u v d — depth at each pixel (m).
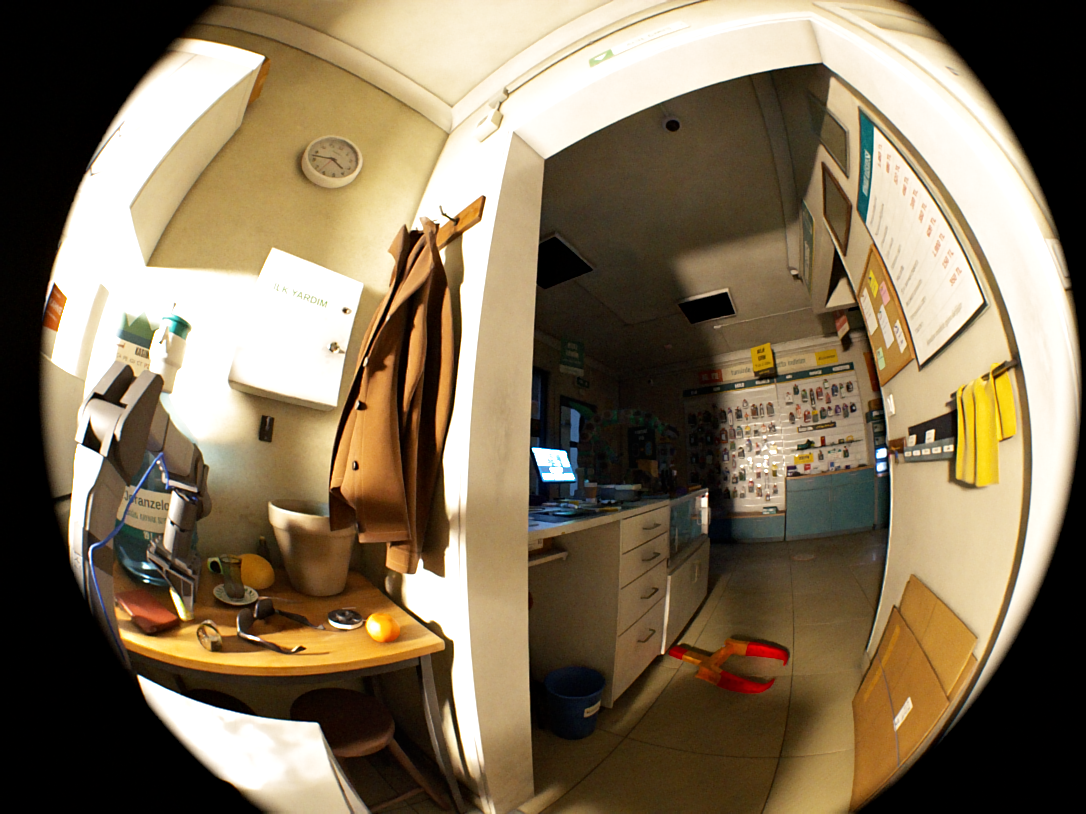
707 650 1.266
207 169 0.393
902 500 0.686
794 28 0.271
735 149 1.387
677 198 1.879
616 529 1.039
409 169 1.106
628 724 0.758
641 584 1.116
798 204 1.554
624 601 0.993
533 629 1.125
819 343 3.748
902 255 0.512
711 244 2.307
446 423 0.593
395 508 0.470
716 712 0.722
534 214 0.820
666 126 1.297
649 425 2.127
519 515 0.614
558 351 4.430
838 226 0.995
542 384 4.188
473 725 0.389
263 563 0.446
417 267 0.626
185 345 0.361
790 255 2.223
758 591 1.944
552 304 3.415
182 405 0.419
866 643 0.723
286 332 0.620
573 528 0.824
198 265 0.451
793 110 0.822
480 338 0.607
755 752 0.409
